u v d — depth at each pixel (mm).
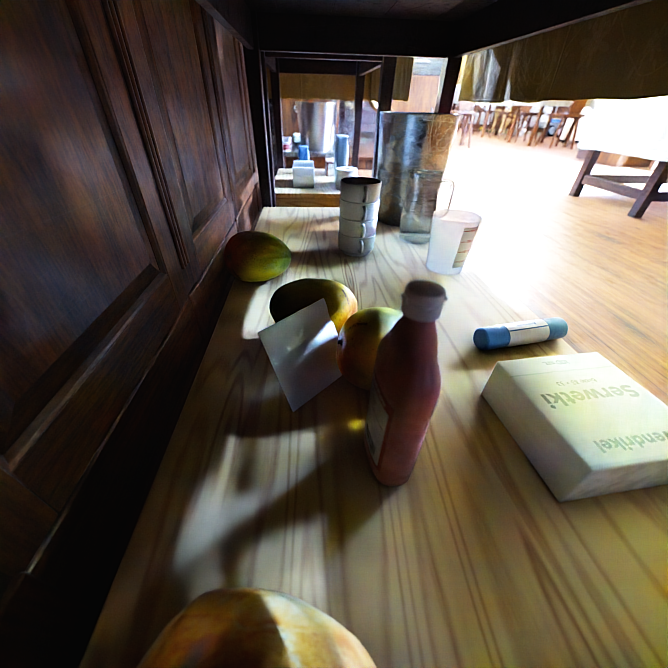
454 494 348
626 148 1793
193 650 217
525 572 291
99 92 433
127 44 485
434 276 793
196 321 755
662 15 516
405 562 295
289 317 433
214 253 924
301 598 272
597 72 633
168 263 620
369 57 1165
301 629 224
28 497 305
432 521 325
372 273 799
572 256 1321
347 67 1762
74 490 364
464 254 765
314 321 461
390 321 420
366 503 338
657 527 325
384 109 1256
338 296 493
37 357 321
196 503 334
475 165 3335
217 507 331
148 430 523
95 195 414
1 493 279
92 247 406
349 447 393
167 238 618
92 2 413
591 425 345
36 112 326
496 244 1416
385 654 246
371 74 1866
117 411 447
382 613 265
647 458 313
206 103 895
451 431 416
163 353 582
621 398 378
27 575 295
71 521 353
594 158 2085
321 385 468
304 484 353
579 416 354
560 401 372
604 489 339
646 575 291
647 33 545
